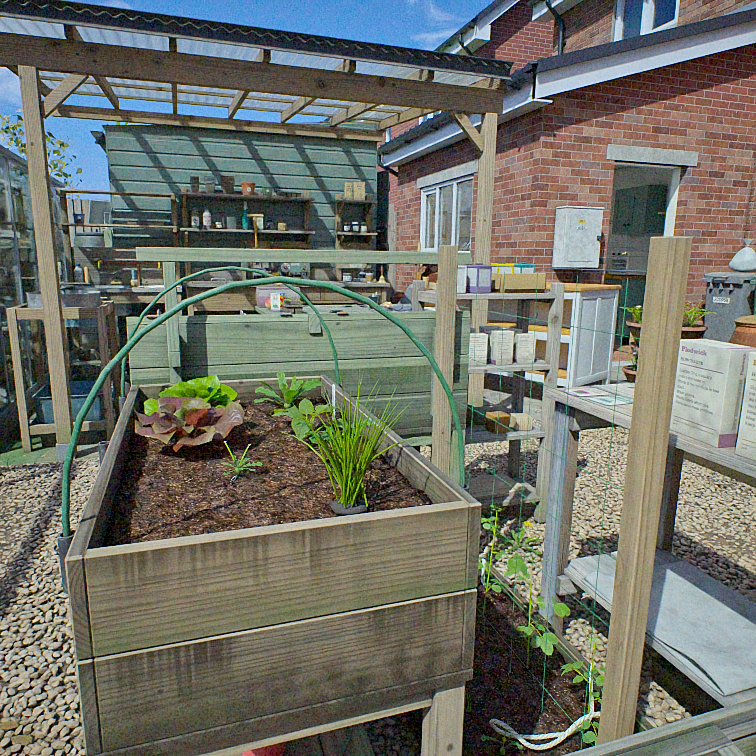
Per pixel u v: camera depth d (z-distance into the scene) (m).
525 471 3.053
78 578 0.601
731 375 1.074
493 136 3.521
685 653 1.235
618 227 7.727
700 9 6.700
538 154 5.386
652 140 5.724
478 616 1.599
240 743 0.722
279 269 5.313
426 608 0.746
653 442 0.864
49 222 2.880
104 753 0.649
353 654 0.725
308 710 0.720
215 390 1.268
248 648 0.678
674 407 1.203
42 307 3.179
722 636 1.330
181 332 1.557
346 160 5.568
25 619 1.759
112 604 0.618
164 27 2.830
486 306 3.733
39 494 2.684
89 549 0.614
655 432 0.862
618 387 1.614
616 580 0.942
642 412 0.869
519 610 1.627
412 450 0.944
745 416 1.043
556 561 1.619
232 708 0.687
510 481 2.528
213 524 0.778
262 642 0.682
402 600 0.733
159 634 0.641
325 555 0.686
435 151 7.516
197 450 1.083
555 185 5.487
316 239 5.627
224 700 0.682
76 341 5.069
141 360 1.539
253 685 0.690
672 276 0.815
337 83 3.190
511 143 5.809
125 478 0.939
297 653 0.700
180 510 0.828
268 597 0.673
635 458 0.887
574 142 5.461
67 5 2.675
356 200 5.444
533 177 5.480
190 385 1.329
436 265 7.173
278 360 1.655
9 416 3.598
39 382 3.595
